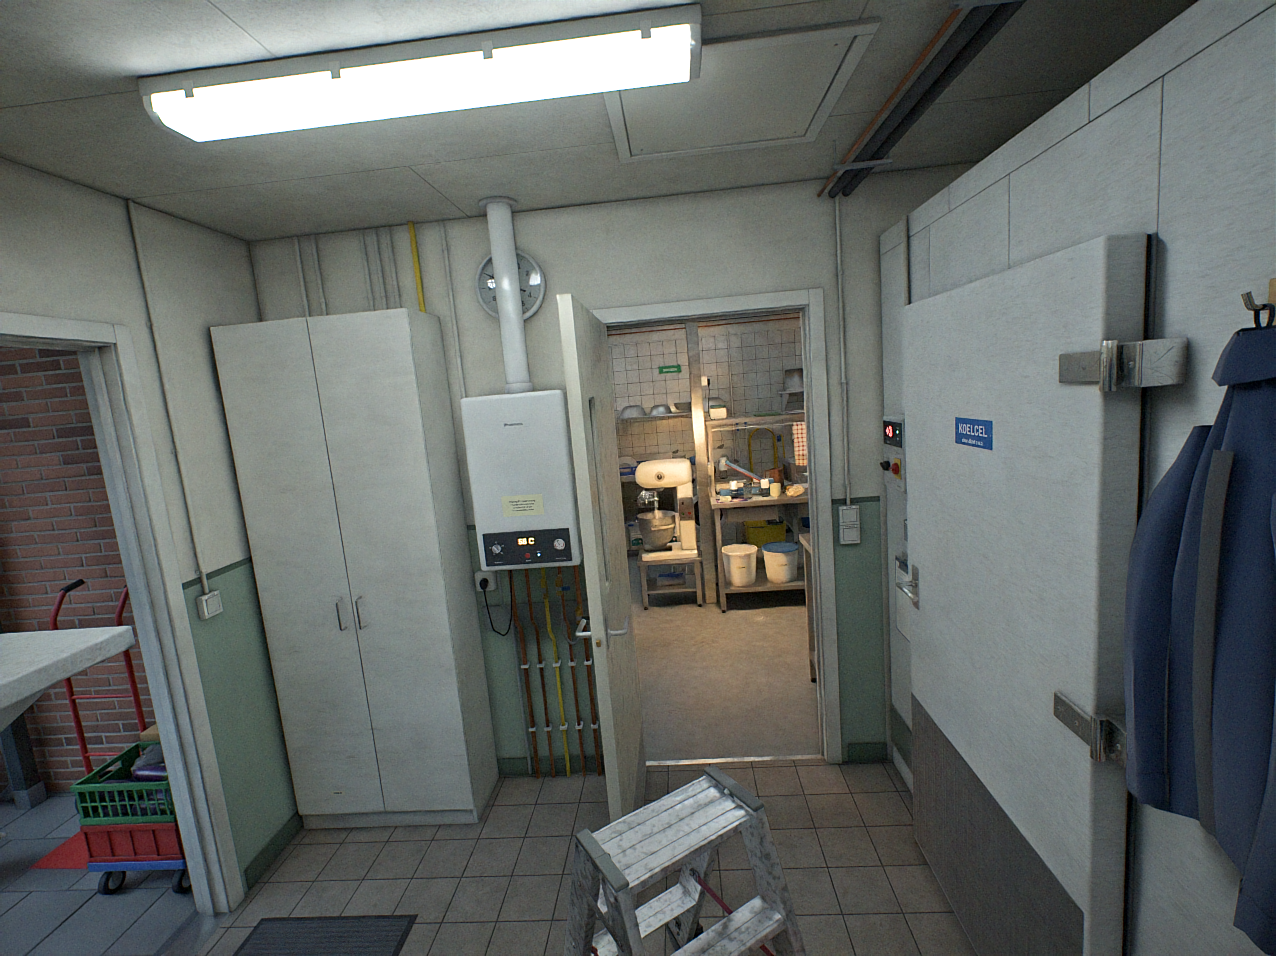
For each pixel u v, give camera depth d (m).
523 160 1.994
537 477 2.393
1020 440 1.384
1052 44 1.542
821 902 2.070
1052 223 1.352
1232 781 0.874
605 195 2.417
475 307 2.607
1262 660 0.817
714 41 1.385
